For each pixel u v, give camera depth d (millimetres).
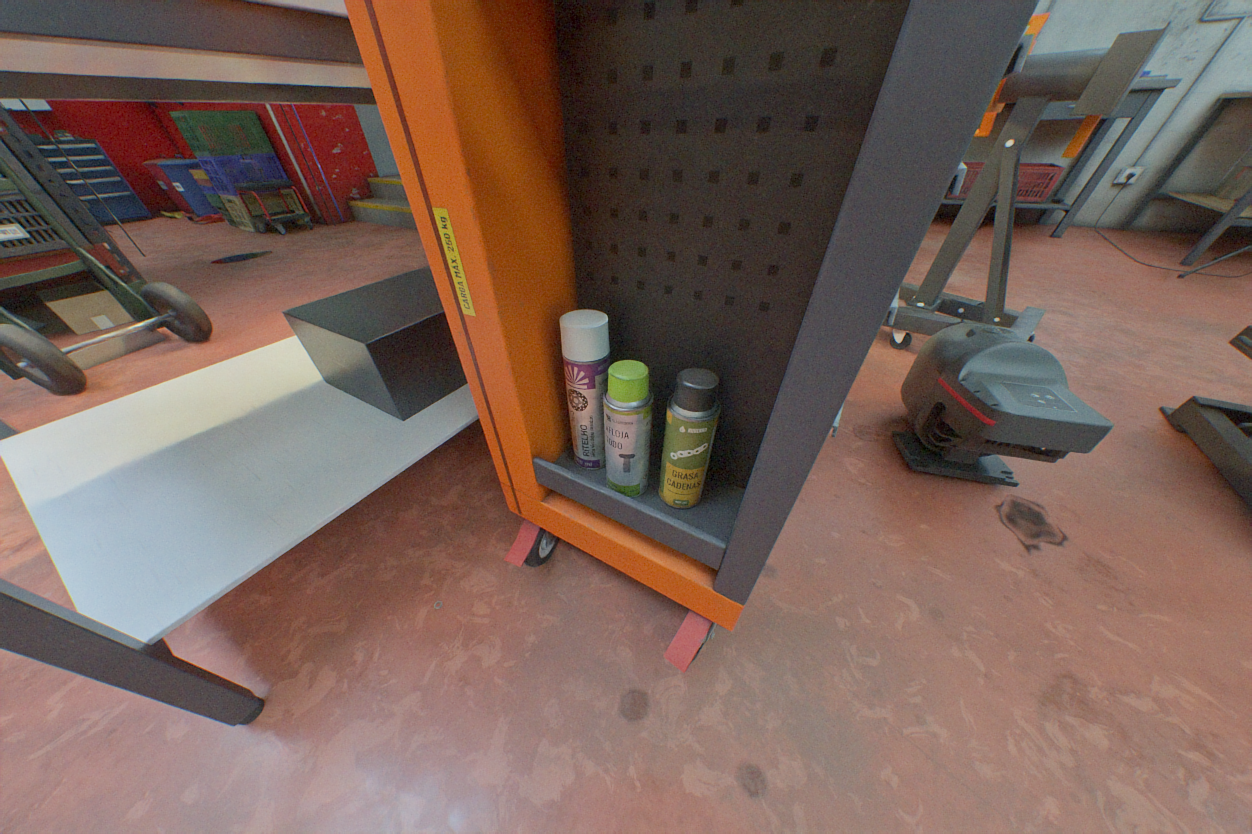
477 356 482
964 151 175
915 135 179
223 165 3234
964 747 561
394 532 883
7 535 901
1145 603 719
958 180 289
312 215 3783
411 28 279
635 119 364
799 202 334
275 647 692
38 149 1562
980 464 960
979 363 861
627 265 458
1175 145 2617
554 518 642
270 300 2117
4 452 783
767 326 411
